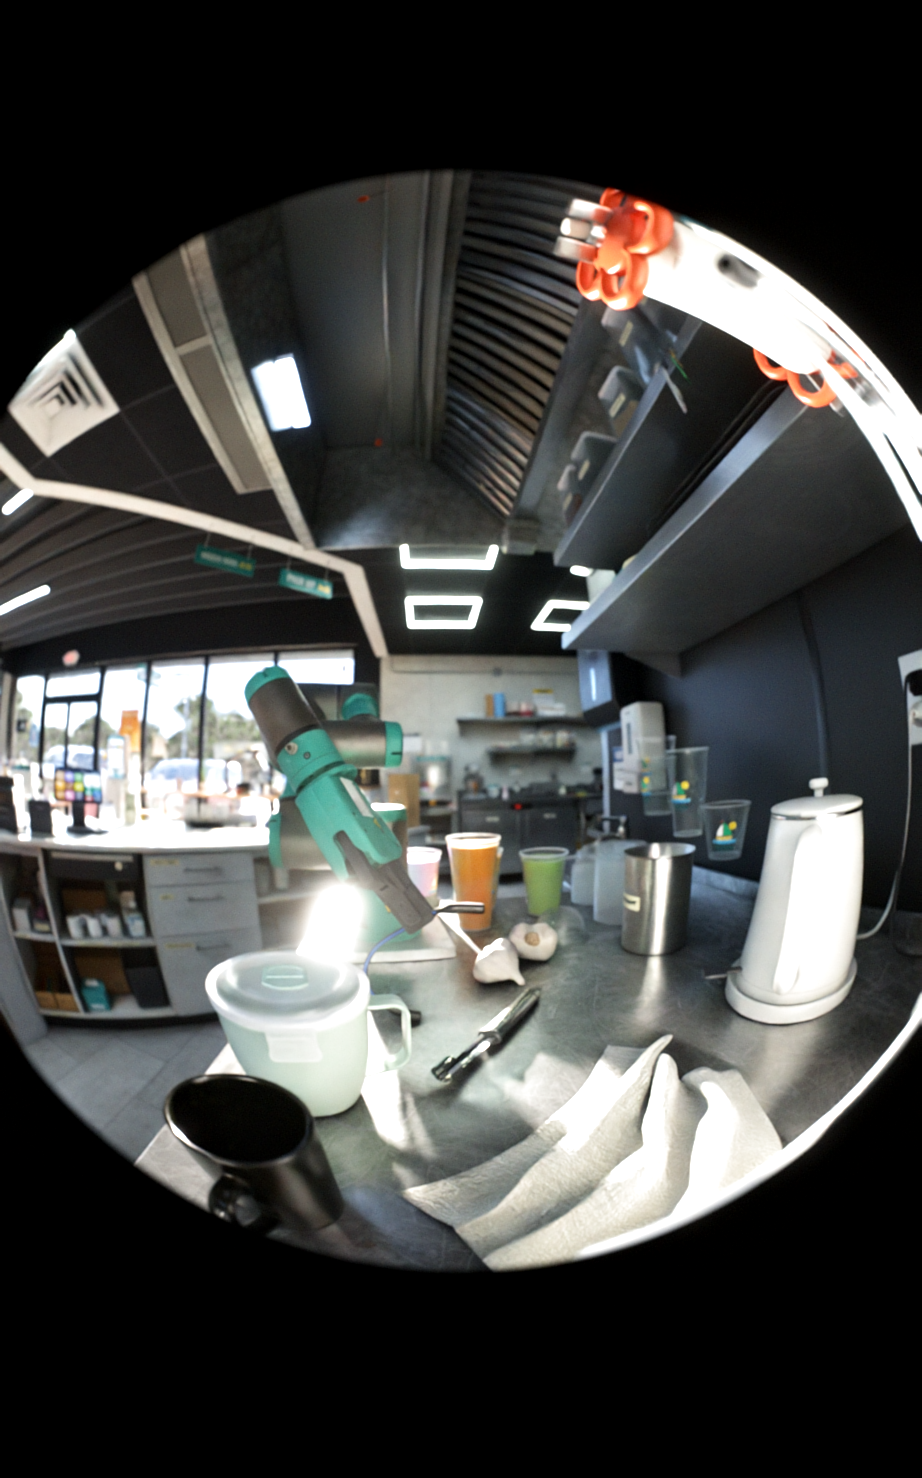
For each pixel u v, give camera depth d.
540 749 4.729
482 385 0.997
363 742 0.515
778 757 0.616
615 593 0.659
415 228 0.453
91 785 1.184
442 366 1.024
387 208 0.325
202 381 0.806
